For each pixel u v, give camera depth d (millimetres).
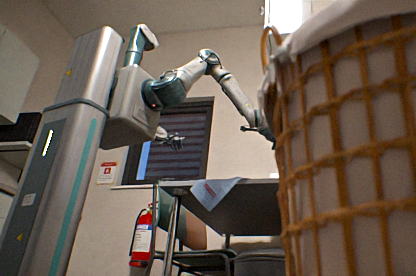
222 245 2669
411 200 358
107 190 2998
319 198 448
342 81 463
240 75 3350
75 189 989
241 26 3620
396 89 410
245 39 3540
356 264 375
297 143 522
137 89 1244
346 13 451
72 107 1068
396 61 418
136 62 1406
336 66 478
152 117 1292
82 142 1035
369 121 409
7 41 2606
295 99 547
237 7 3399
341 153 414
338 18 457
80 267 2736
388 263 353
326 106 450
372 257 381
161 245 2730
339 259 405
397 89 410
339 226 414
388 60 439
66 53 3679
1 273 887
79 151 1021
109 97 1226
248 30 3588
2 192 2228
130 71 1250
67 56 3692
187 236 2156
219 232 2478
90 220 2898
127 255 2730
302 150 504
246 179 1581
